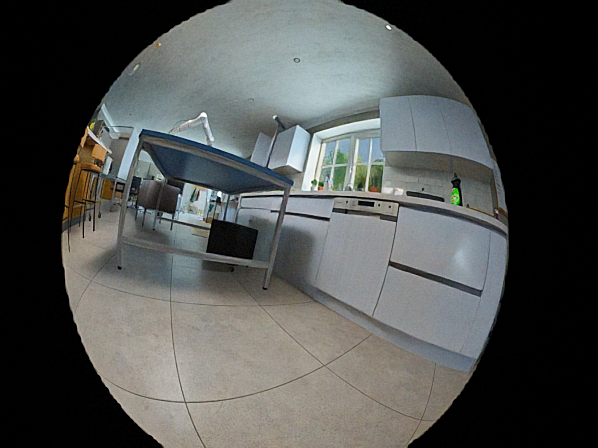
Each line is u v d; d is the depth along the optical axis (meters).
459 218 0.575
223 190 2.664
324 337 0.870
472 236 0.457
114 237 1.050
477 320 0.297
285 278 1.850
